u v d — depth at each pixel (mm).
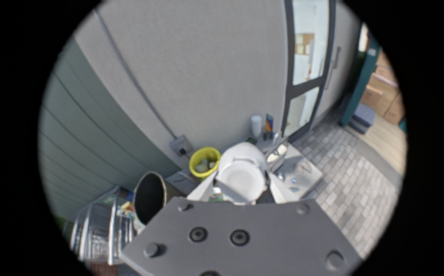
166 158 643
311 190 968
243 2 236
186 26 259
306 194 965
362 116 963
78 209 461
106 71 223
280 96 709
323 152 1209
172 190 401
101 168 437
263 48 425
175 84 400
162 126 495
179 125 537
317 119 1420
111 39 159
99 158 400
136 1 117
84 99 224
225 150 782
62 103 154
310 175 471
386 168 514
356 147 983
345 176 857
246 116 699
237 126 724
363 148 903
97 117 300
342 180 850
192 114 531
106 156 424
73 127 237
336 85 1059
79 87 185
